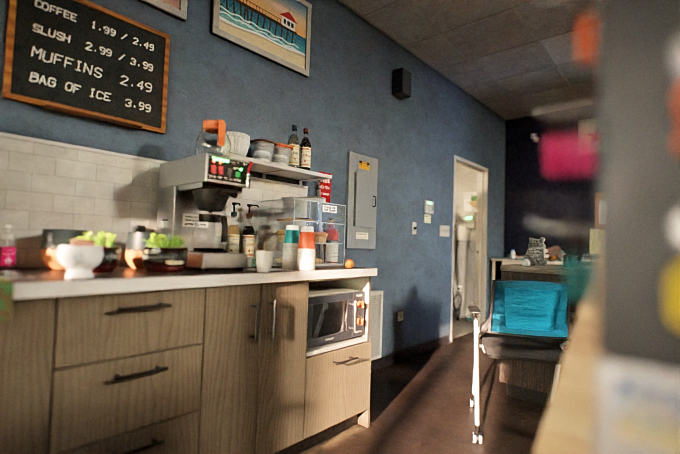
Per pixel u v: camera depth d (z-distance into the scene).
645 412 0.358
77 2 1.694
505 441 2.135
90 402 1.217
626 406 0.367
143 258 1.474
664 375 0.355
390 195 3.462
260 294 1.695
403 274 3.612
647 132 0.373
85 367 1.207
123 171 1.831
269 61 2.480
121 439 1.282
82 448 1.201
